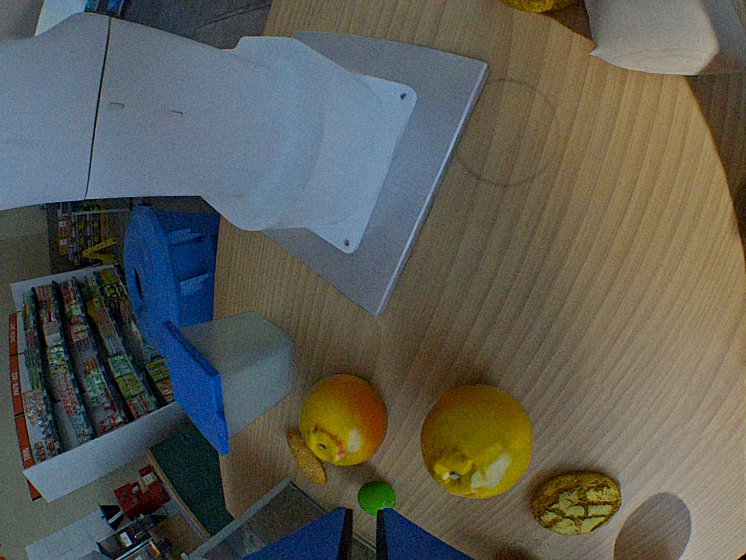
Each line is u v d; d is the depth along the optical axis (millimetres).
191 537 1504
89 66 53
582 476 165
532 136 161
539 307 178
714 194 105
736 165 92
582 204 154
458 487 145
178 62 82
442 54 166
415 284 221
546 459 186
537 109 156
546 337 178
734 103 83
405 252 207
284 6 240
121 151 78
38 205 3669
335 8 211
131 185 93
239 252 328
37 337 1950
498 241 185
